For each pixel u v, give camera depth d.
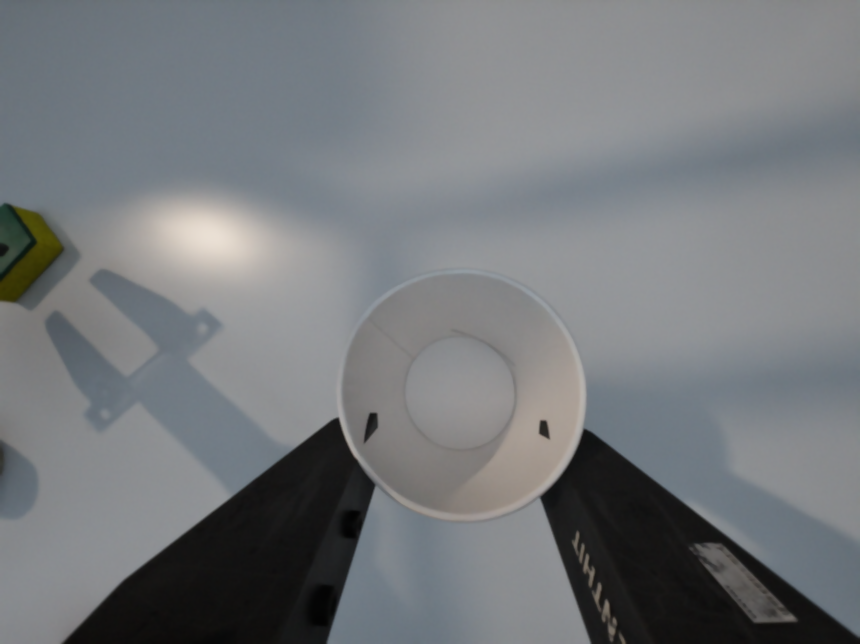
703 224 0.213
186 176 0.278
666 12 0.230
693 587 0.051
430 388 0.155
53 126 0.306
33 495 0.271
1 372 0.288
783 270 0.204
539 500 0.212
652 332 0.212
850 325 0.196
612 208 0.223
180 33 0.294
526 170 0.234
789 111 0.212
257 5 0.284
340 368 0.091
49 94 0.311
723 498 0.197
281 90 0.272
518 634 0.207
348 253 0.249
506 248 0.231
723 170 0.215
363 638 0.221
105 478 0.262
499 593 0.211
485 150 0.240
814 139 0.208
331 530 0.064
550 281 0.224
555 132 0.234
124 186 0.287
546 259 0.226
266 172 0.266
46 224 0.295
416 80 0.254
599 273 0.220
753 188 0.211
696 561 0.055
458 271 0.096
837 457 0.190
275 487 0.073
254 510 0.067
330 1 0.273
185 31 0.293
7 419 0.282
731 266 0.208
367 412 0.103
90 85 0.304
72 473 0.267
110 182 0.290
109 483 0.261
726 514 0.196
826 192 0.204
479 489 0.091
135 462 0.259
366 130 0.256
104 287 0.280
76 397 0.274
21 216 0.278
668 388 0.207
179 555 0.057
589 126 0.230
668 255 0.215
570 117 0.233
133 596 0.050
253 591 0.051
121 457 0.262
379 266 0.244
